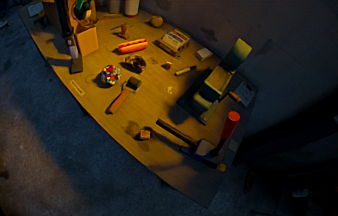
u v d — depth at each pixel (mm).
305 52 494
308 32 428
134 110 510
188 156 485
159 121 447
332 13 297
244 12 566
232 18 625
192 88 628
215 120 592
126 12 746
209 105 463
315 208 828
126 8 722
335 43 360
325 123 490
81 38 473
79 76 503
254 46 657
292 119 746
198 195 424
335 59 397
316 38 416
